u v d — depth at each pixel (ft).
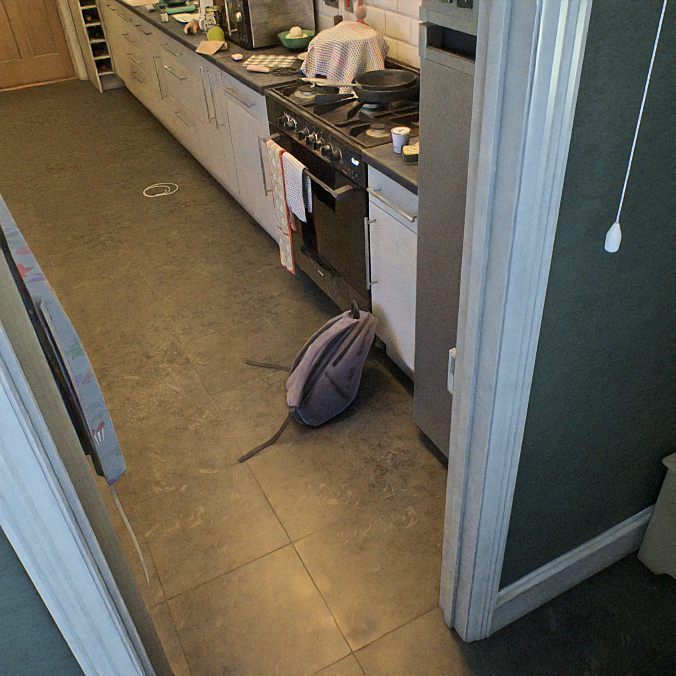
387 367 8.926
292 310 10.150
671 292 4.444
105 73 20.034
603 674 5.532
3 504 2.743
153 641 4.503
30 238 12.577
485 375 4.085
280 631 5.984
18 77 21.281
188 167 15.046
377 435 7.907
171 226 12.680
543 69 2.932
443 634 5.882
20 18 20.496
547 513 5.283
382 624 5.987
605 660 5.624
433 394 7.071
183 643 5.939
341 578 6.385
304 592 6.285
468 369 4.169
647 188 3.753
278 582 6.385
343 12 10.663
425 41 5.225
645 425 5.292
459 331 4.197
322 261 9.550
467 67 4.864
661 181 3.780
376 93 8.218
